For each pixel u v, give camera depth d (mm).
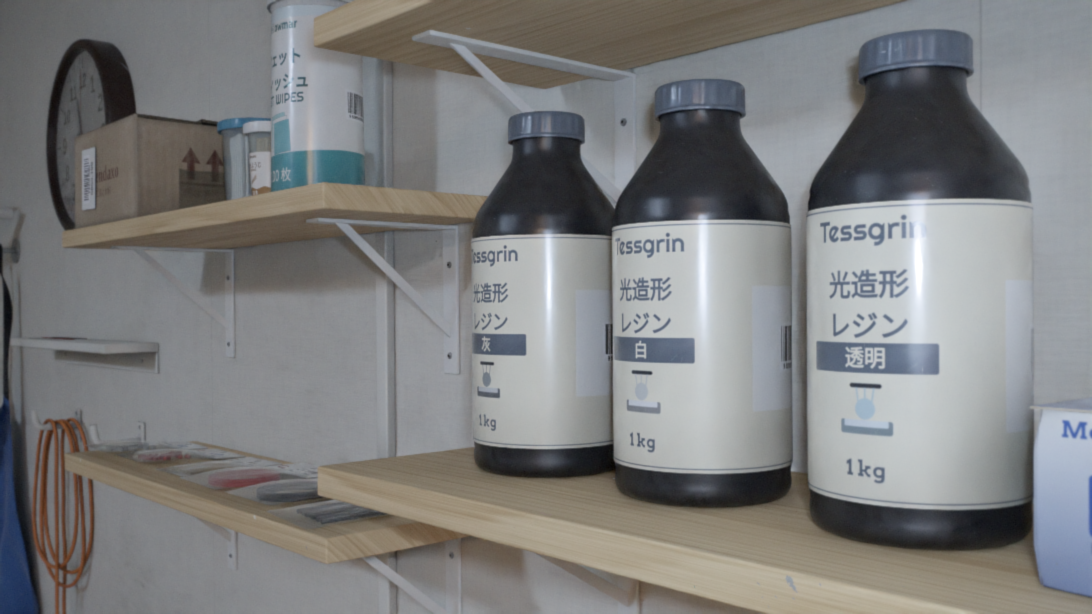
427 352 873
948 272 384
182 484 902
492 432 569
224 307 1171
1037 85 493
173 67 1273
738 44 625
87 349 1314
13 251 1790
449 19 556
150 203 966
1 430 1759
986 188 386
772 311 480
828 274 412
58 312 1626
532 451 558
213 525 1141
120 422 1424
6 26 1833
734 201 472
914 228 386
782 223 487
